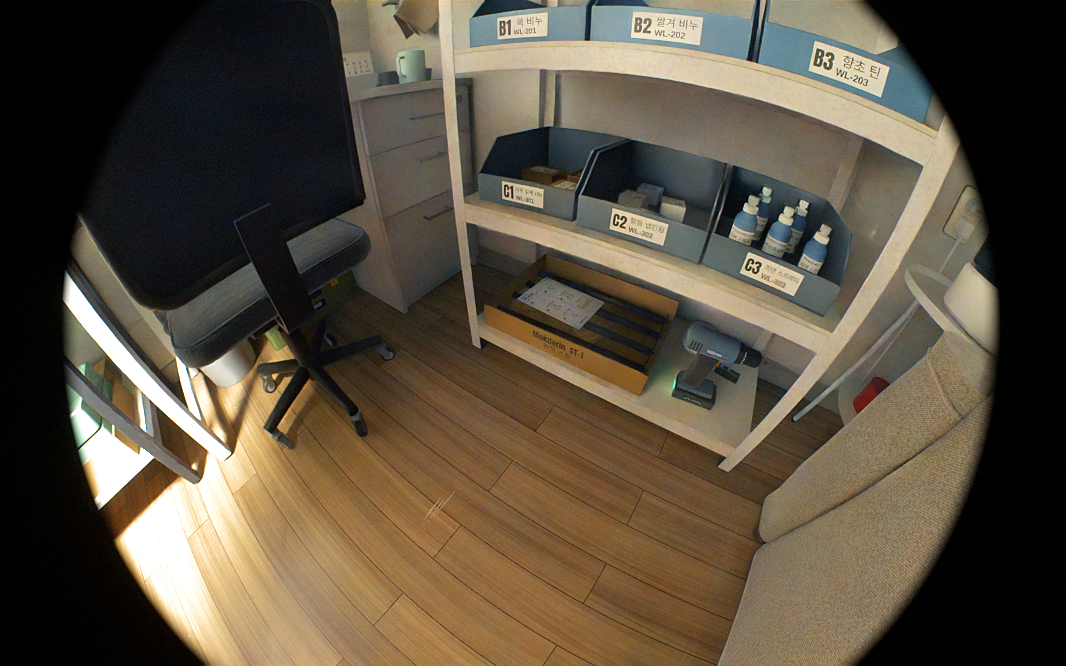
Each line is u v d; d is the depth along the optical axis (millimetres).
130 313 606
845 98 219
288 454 682
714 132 620
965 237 325
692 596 476
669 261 503
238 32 214
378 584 491
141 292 250
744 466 683
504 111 889
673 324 931
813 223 547
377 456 709
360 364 926
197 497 538
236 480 601
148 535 419
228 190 317
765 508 502
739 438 640
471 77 865
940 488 143
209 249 326
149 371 427
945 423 178
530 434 774
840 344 374
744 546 537
